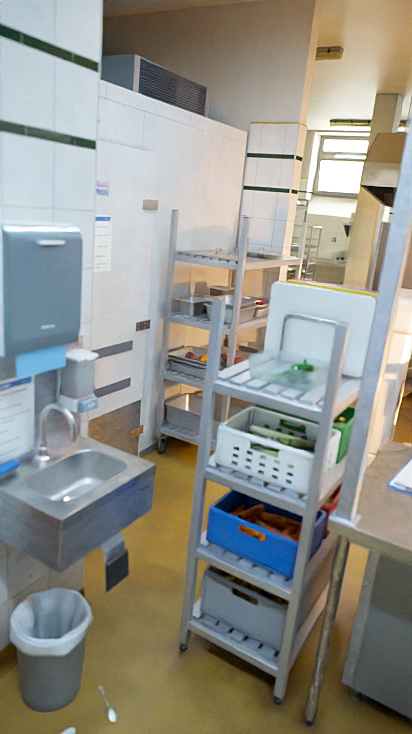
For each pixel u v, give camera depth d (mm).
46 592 1996
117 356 3215
